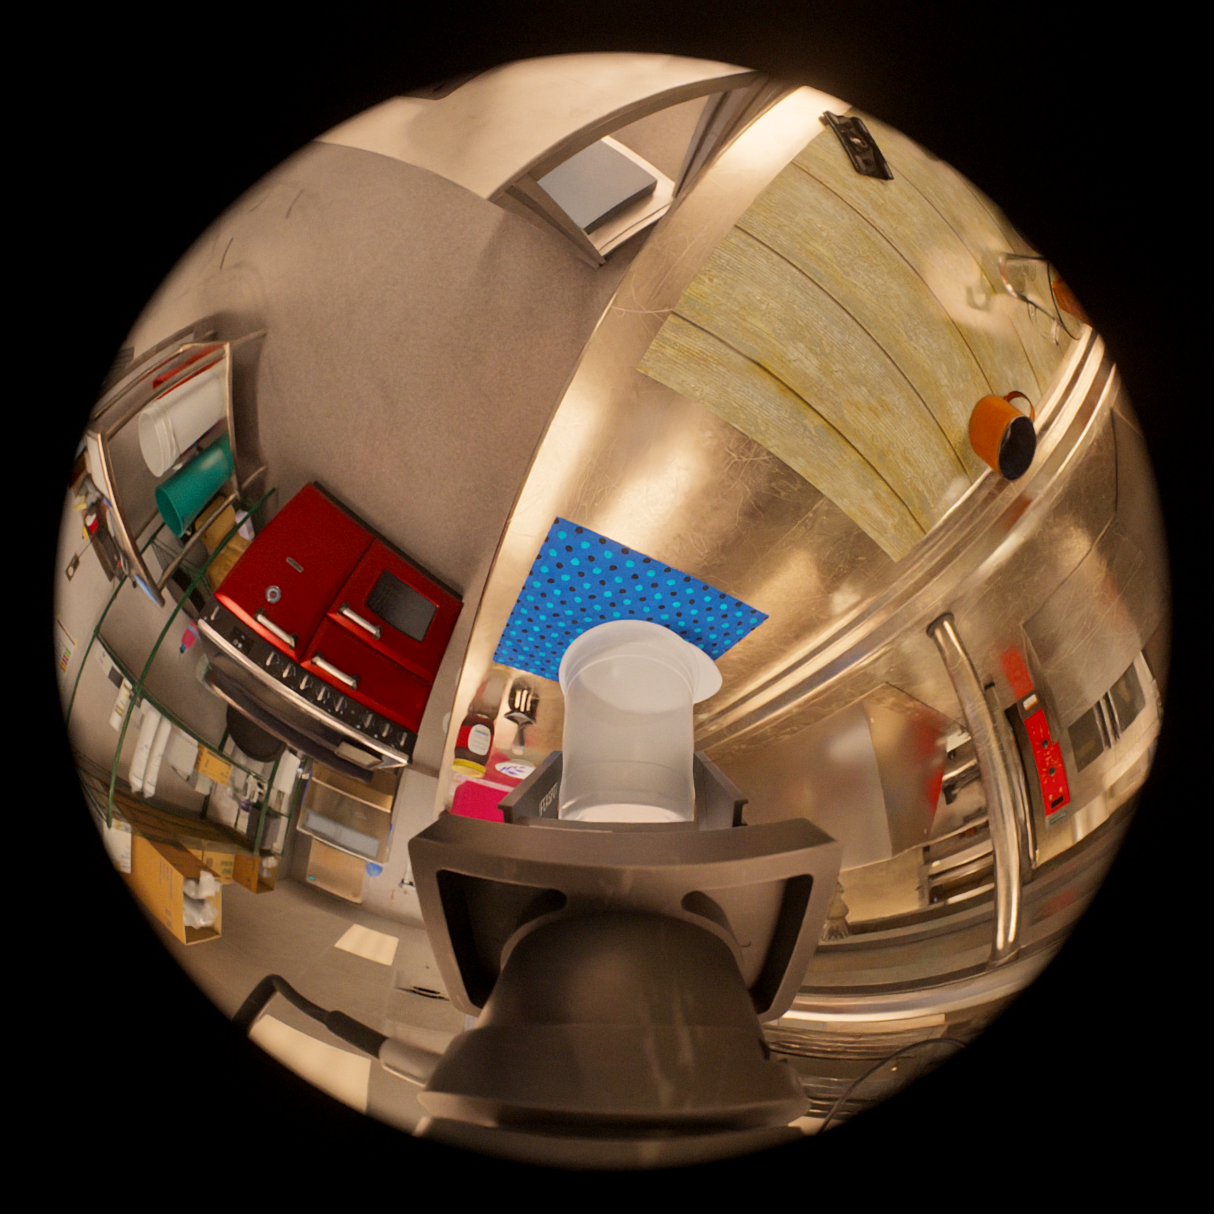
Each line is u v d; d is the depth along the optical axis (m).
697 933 0.052
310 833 2.664
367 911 2.872
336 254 0.469
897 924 0.445
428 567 1.604
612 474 0.317
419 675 1.336
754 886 0.069
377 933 2.239
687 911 0.058
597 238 0.527
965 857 1.066
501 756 0.959
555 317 0.806
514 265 0.663
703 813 0.130
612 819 1.136
